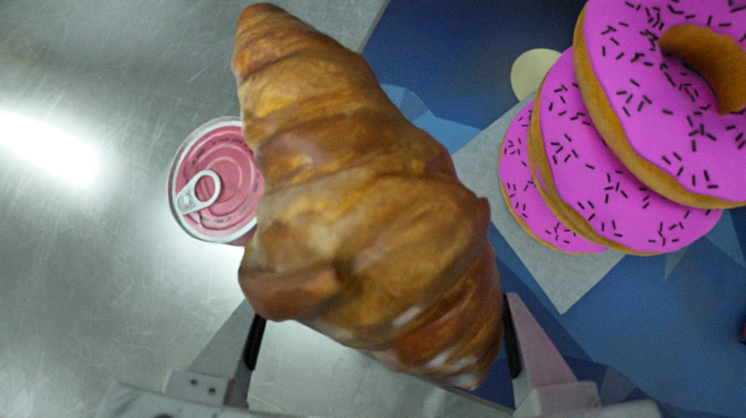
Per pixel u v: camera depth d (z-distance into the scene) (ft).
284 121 0.325
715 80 0.402
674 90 0.329
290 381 0.812
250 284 0.314
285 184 0.323
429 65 0.901
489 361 0.375
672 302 0.712
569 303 0.739
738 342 0.669
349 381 0.795
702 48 0.392
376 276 0.288
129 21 1.116
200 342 0.857
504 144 0.730
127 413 0.221
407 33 0.926
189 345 0.860
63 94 1.107
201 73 1.004
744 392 0.650
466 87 0.877
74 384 0.887
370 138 0.322
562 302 0.741
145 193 0.958
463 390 0.753
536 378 0.332
